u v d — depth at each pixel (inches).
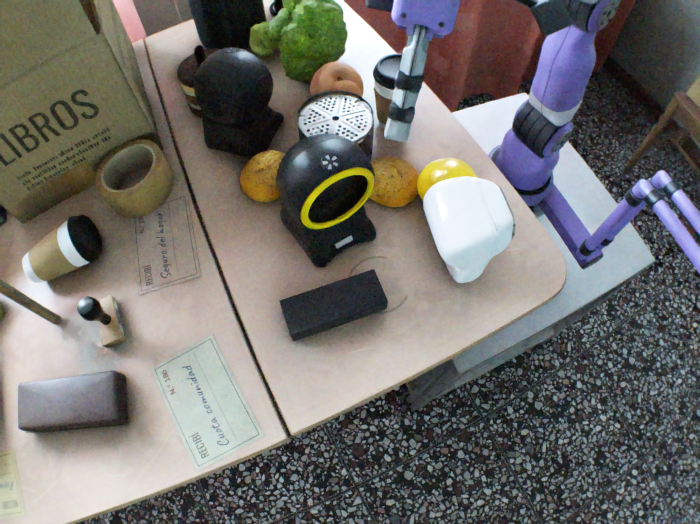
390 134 12.67
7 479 15.35
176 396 17.35
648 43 57.53
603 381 44.99
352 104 20.59
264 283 19.58
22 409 15.83
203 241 20.63
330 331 18.54
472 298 19.03
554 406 44.18
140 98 21.27
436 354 17.99
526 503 39.74
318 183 15.49
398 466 42.34
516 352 41.71
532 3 9.62
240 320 19.87
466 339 18.23
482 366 41.27
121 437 16.56
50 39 14.14
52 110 17.16
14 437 16.32
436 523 39.50
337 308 17.89
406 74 11.21
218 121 20.55
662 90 59.74
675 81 56.17
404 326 18.56
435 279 19.48
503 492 40.48
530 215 20.89
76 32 14.66
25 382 16.45
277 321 18.78
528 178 24.06
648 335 47.03
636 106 64.98
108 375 16.60
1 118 15.73
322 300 18.06
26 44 13.58
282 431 16.74
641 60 60.89
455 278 18.80
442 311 18.81
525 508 39.51
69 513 14.94
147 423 16.86
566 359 46.45
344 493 41.28
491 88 62.67
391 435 43.81
